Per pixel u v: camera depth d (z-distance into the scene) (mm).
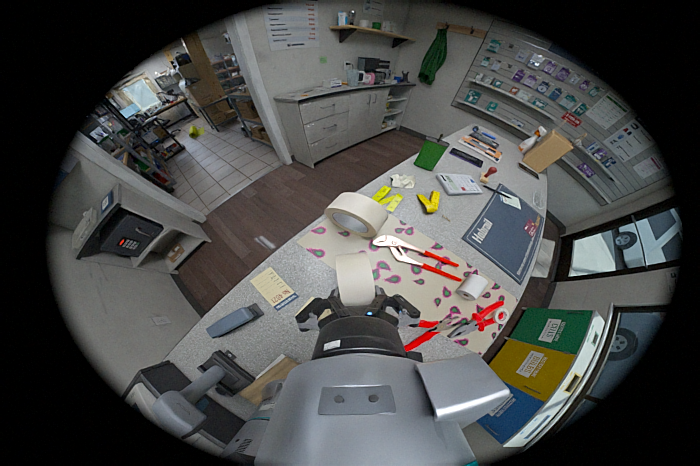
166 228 779
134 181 529
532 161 581
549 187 1380
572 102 462
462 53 637
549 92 544
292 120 1028
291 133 1216
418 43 695
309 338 284
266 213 1384
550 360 517
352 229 363
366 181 1598
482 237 403
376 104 1298
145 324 438
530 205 486
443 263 368
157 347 387
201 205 1373
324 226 383
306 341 281
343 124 1310
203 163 1637
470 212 436
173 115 2055
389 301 208
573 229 1385
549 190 1408
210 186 1478
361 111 1280
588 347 395
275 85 737
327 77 908
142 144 1110
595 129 507
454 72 898
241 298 303
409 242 382
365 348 88
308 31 374
